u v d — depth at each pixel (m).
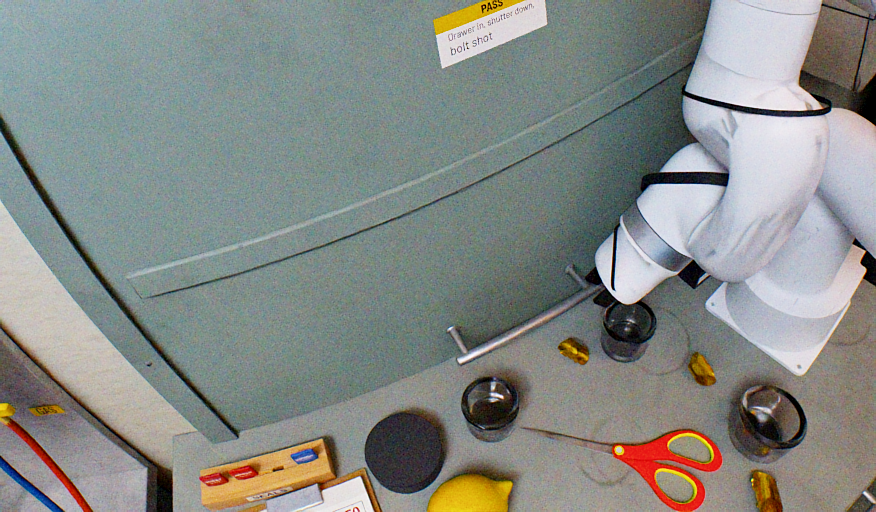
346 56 0.312
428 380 0.430
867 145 0.223
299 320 0.373
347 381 0.418
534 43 0.346
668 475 0.247
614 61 0.374
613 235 0.361
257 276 0.347
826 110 0.196
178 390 0.363
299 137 0.320
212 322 0.353
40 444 0.366
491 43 0.335
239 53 0.295
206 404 0.380
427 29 0.320
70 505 0.362
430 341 0.426
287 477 0.337
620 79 0.379
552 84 0.362
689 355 0.338
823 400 0.232
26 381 0.336
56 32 0.266
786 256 0.292
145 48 0.281
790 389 0.256
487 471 0.313
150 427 0.408
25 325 0.336
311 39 0.304
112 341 0.330
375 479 0.335
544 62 0.353
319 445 0.365
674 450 0.263
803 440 0.215
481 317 0.434
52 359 0.353
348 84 0.318
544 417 0.345
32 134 0.278
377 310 0.390
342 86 0.317
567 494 0.268
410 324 0.408
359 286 0.375
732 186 0.237
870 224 0.195
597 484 0.266
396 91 0.328
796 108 0.208
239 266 0.334
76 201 0.297
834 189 0.235
